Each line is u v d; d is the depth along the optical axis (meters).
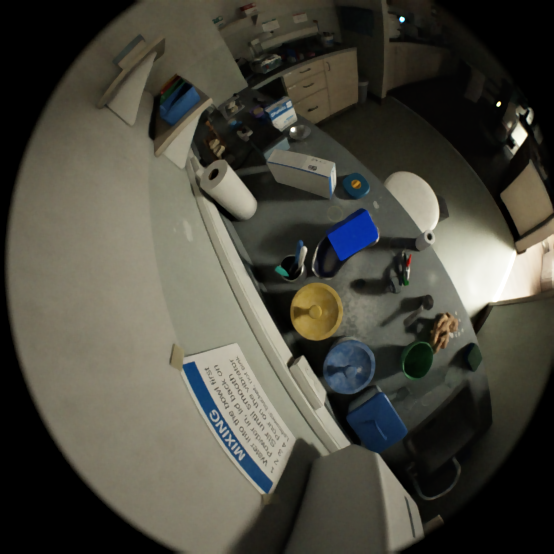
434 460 0.288
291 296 0.587
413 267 0.489
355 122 1.657
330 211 0.604
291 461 0.187
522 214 0.554
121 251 0.164
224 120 0.918
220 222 0.538
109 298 0.120
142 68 0.164
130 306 0.145
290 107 0.654
